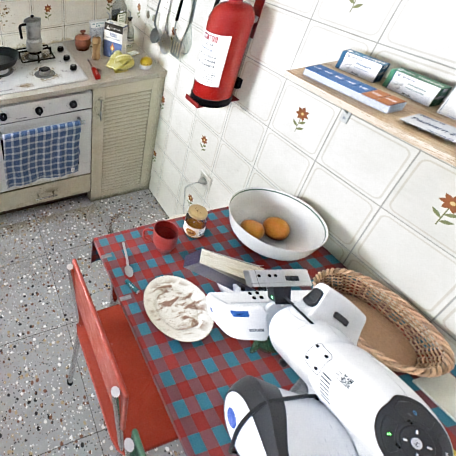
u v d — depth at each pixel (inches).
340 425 20.67
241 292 28.74
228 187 68.50
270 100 55.44
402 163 41.46
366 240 46.82
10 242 89.55
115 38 83.84
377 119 35.67
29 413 63.64
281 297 26.31
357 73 41.52
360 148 44.95
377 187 44.23
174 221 55.51
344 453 19.89
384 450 18.25
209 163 72.51
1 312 76.41
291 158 54.01
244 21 51.94
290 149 53.85
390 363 38.96
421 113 35.97
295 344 22.90
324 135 48.65
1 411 64.05
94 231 91.05
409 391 19.05
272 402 20.62
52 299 77.98
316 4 46.66
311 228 50.66
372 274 47.23
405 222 42.53
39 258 85.70
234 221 49.45
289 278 25.76
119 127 86.87
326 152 48.88
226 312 26.52
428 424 18.32
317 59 47.63
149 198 99.00
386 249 45.00
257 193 54.21
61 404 64.33
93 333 44.56
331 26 45.41
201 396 38.80
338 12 44.46
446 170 38.35
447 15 36.20
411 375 40.68
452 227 39.03
